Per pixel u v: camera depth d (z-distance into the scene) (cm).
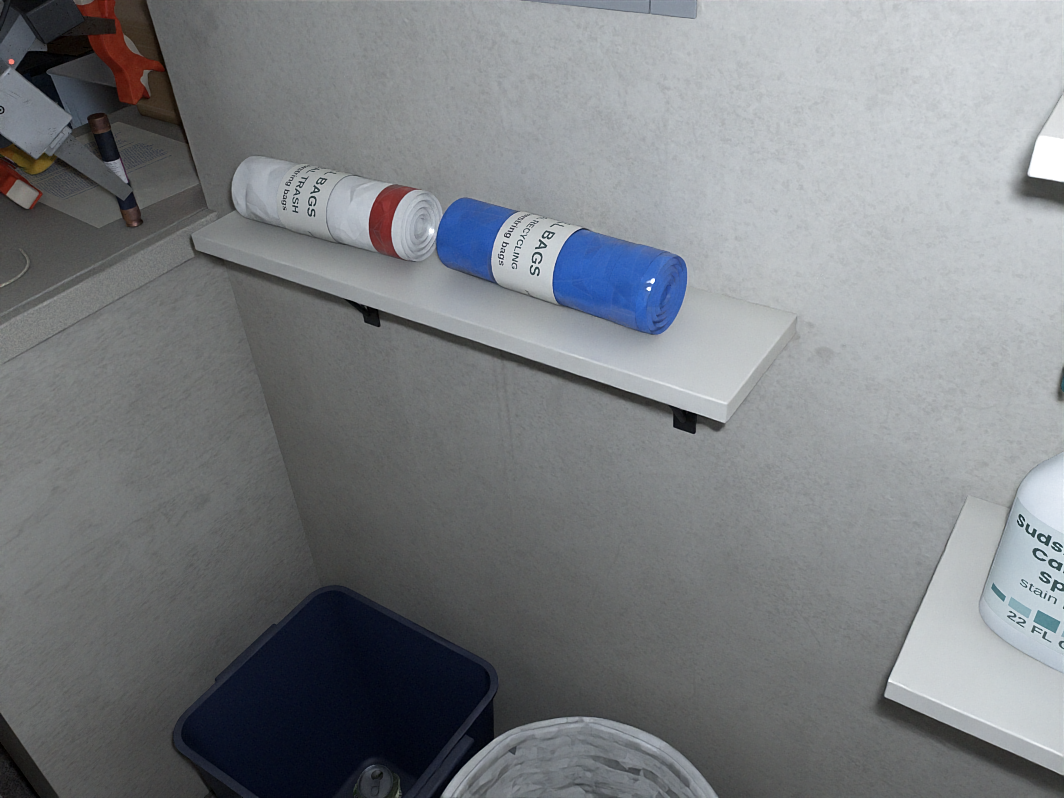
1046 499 54.6
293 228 86.6
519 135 78.1
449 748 111.9
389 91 83.7
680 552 95.5
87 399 104.1
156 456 114.5
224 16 90.5
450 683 128.2
